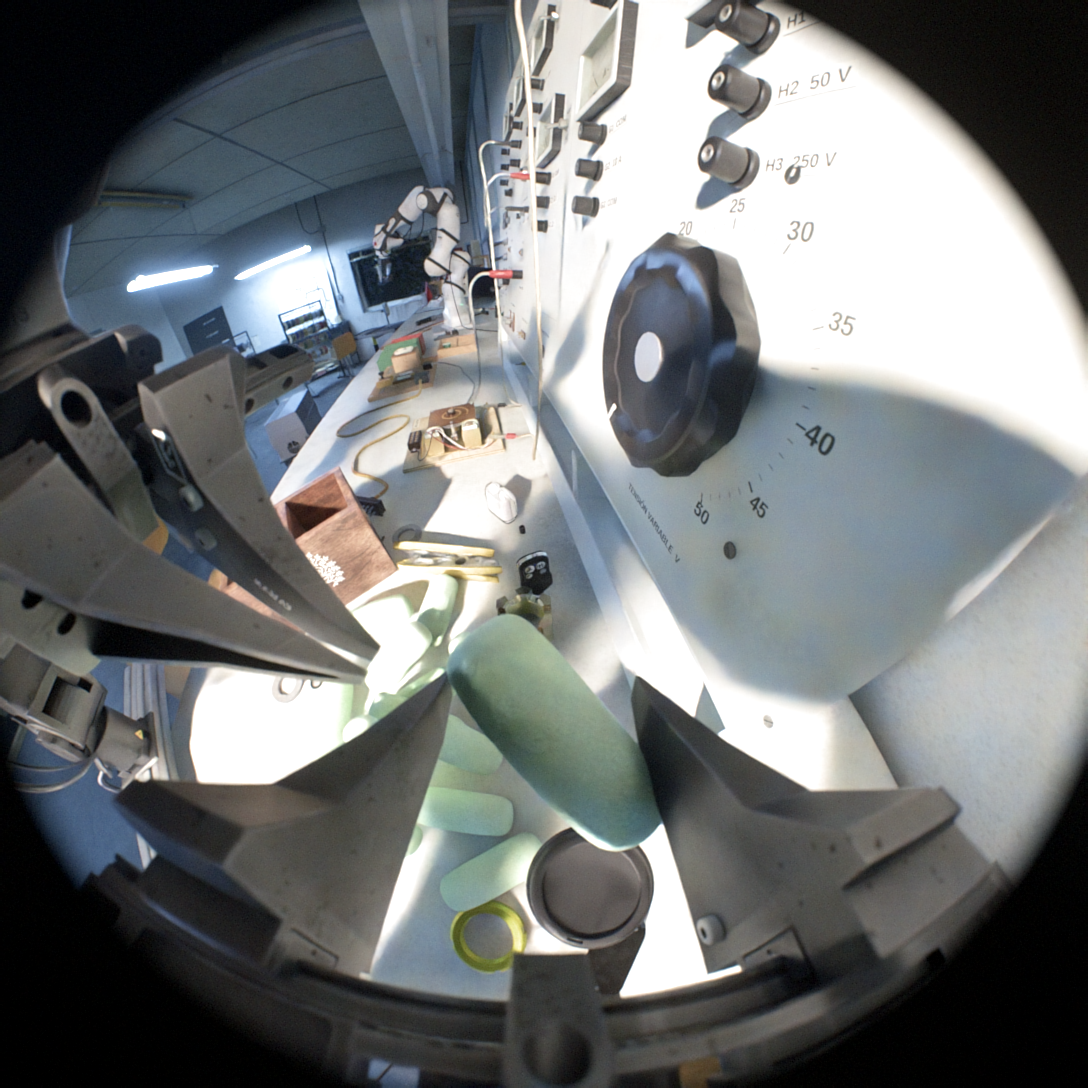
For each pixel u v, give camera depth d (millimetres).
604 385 192
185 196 1428
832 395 87
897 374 63
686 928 145
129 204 959
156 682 272
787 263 87
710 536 167
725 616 159
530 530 442
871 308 64
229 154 1230
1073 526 67
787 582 118
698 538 177
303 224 3319
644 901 107
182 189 1296
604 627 335
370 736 63
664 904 161
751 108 63
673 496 197
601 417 291
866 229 55
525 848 179
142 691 246
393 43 442
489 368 958
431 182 2299
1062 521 74
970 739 133
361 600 378
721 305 93
